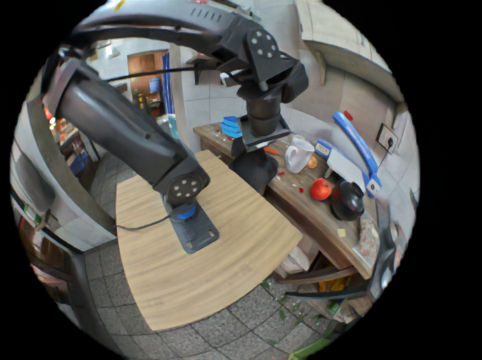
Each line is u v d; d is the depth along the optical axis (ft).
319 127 1.593
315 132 1.717
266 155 1.141
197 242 0.627
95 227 1.859
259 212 0.810
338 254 0.565
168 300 0.358
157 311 0.285
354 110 0.775
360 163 1.003
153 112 11.361
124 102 0.206
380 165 0.559
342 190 0.581
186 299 0.379
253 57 0.233
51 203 0.604
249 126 0.732
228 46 0.211
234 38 0.190
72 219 1.268
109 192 3.877
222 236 0.687
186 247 0.600
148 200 0.887
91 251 1.862
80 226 1.492
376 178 0.544
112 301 0.946
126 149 0.322
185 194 0.526
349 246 0.410
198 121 2.241
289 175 1.092
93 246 1.981
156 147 0.369
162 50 4.503
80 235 1.534
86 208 1.651
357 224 0.516
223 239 0.671
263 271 0.496
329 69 0.753
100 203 3.388
